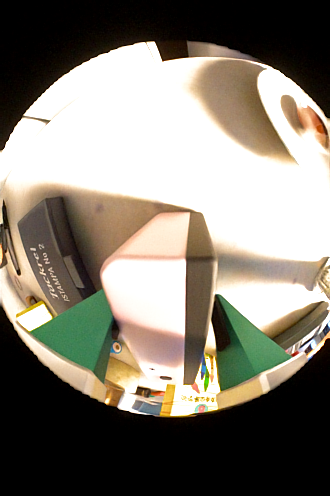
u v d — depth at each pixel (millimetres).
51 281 95
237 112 69
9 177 100
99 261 105
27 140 232
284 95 50
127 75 65
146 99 72
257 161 76
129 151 83
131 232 96
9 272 161
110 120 78
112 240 99
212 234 91
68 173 90
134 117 77
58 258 86
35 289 141
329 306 80
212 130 75
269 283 95
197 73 62
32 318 110
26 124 195
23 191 100
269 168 76
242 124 71
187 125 76
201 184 84
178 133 78
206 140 77
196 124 75
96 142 83
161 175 85
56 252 85
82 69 132
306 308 99
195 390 70
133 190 89
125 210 93
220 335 52
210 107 70
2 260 132
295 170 73
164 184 86
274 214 83
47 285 99
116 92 71
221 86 64
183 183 85
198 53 366
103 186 90
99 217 96
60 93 181
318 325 75
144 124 78
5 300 126
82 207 96
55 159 88
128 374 139
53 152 87
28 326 97
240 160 78
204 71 60
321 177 59
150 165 84
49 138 83
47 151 87
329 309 77
